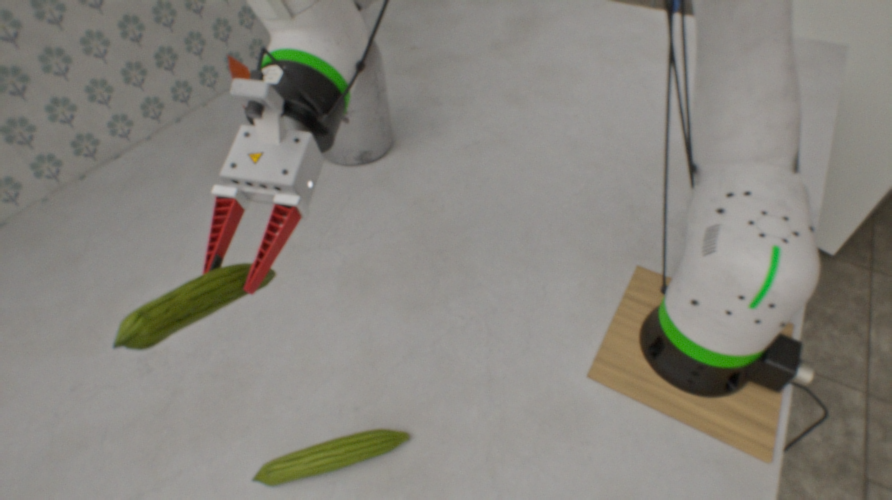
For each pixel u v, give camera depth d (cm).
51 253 90.1
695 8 57.9
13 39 86.1
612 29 145.7
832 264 189.5
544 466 64.1
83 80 97.2
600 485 62.6
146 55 105.5
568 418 68.3
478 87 125.8
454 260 87.6
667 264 86.3
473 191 99.6
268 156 52.2
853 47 154.1
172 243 91.3
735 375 68.1
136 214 96.5
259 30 127.1
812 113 115.6
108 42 98.5
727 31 55.9
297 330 78.4
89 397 71.5
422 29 147.7
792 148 63.7
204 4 112.3
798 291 53.6
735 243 55.3
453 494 62.1
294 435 67.3
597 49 137.9
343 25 57.6
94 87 99.3
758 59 56.7
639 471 63.6
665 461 64.4
